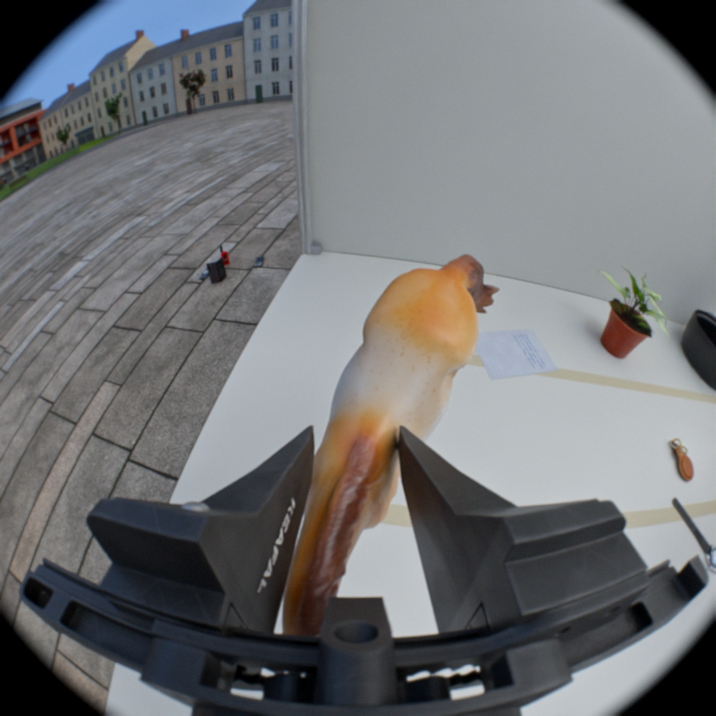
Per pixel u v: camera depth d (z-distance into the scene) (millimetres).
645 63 232
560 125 382
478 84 372
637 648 159
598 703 126
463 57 343
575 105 347
